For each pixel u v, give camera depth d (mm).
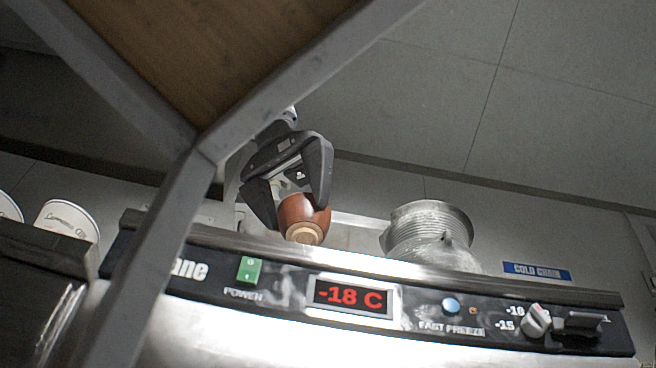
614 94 1692
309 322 489
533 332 511
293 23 391
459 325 513
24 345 423
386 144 1799
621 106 1713
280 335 461
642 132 1759
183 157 421
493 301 549
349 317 495
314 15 387
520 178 1853
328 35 368
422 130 1774
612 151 1798
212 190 1495
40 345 433
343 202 1582
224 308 472
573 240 1652
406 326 499
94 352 253
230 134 415
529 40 1611
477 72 1671
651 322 1385
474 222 1630
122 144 1420
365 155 1812
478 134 1777
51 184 1354
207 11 387
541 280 1459
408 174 1775
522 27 1591
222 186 1485
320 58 377
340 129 1776
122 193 1399
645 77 1655
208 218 1397
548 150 1801
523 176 1849
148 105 406
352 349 464
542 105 1721
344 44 370
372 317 500
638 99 1697
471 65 1660
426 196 1693
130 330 281
